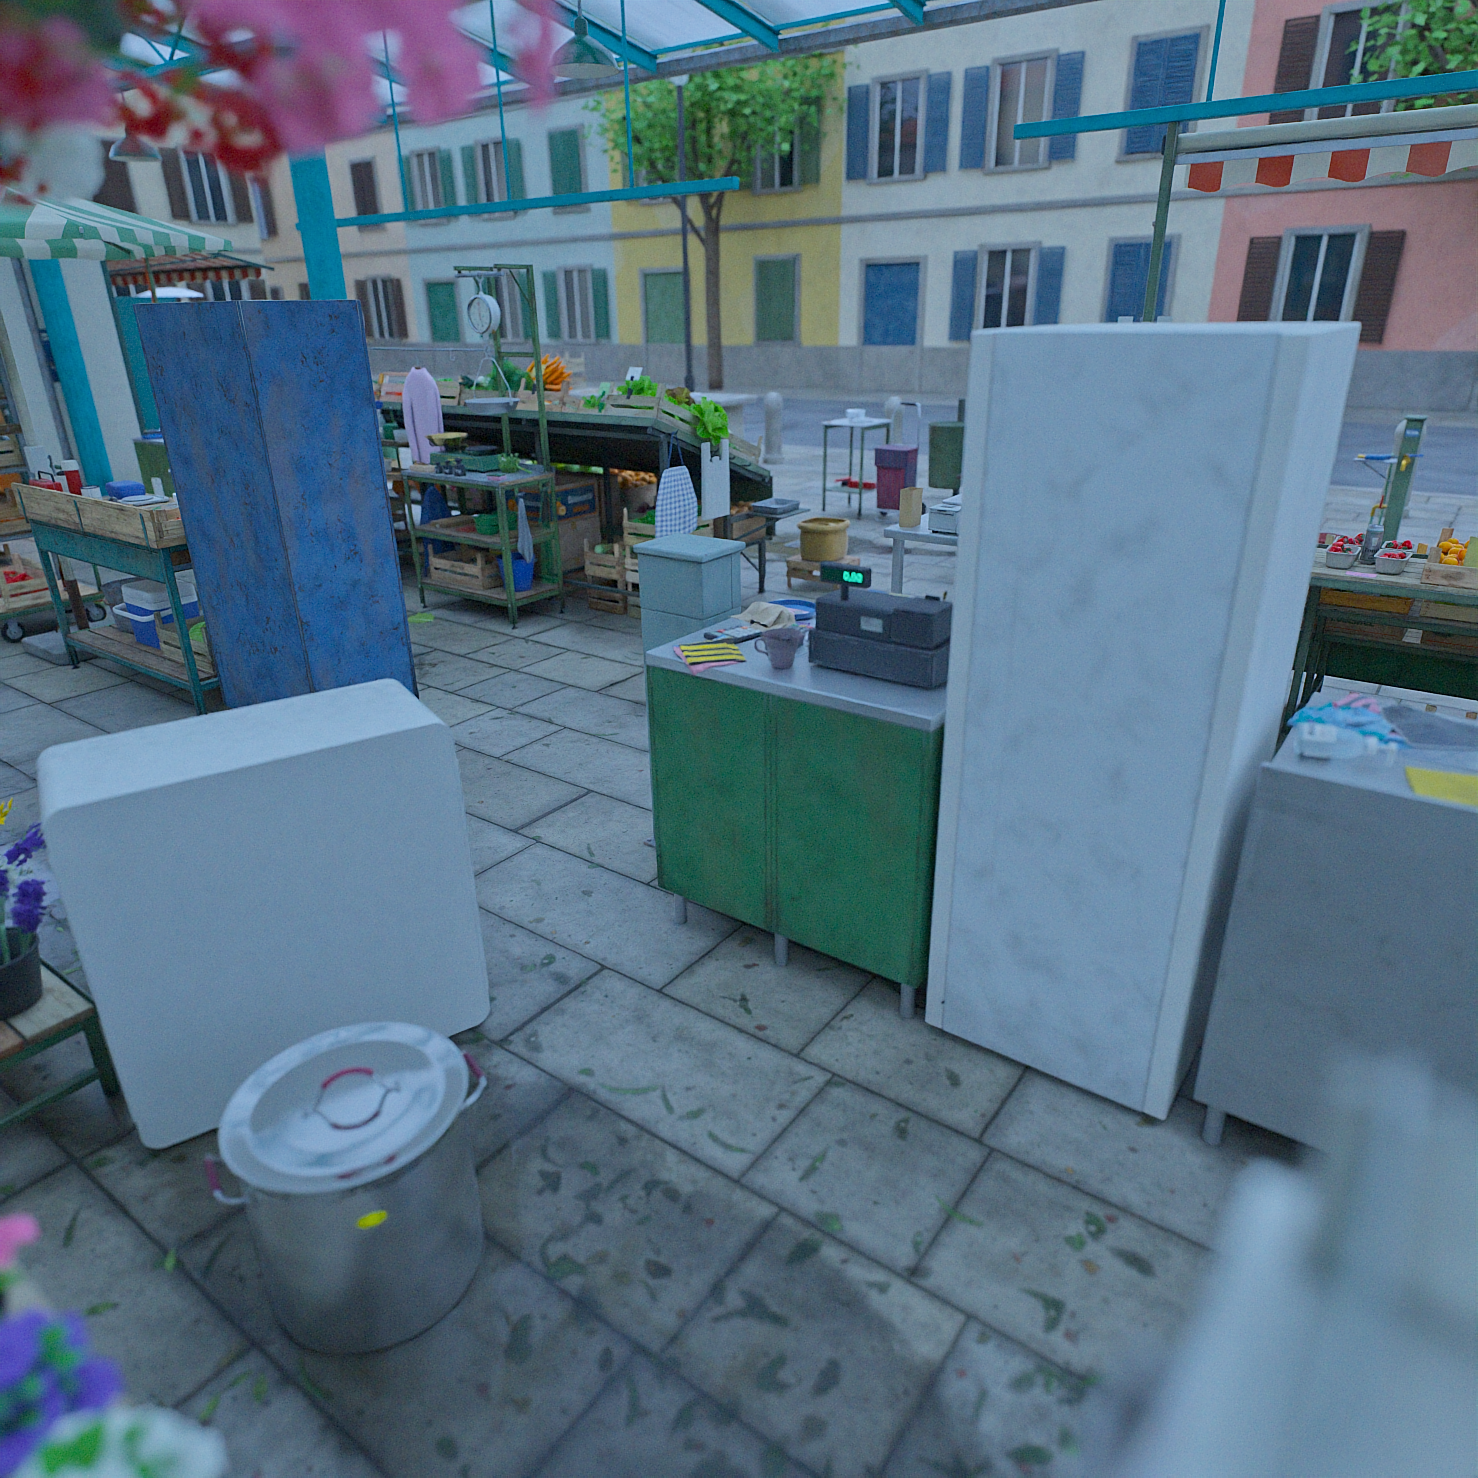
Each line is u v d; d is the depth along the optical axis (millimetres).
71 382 8779
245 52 6100
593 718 4712
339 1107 1861
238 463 3971
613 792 3990
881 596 2598
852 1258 2026
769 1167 2243
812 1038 2634
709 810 2846
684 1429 1723
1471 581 3251
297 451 3914
